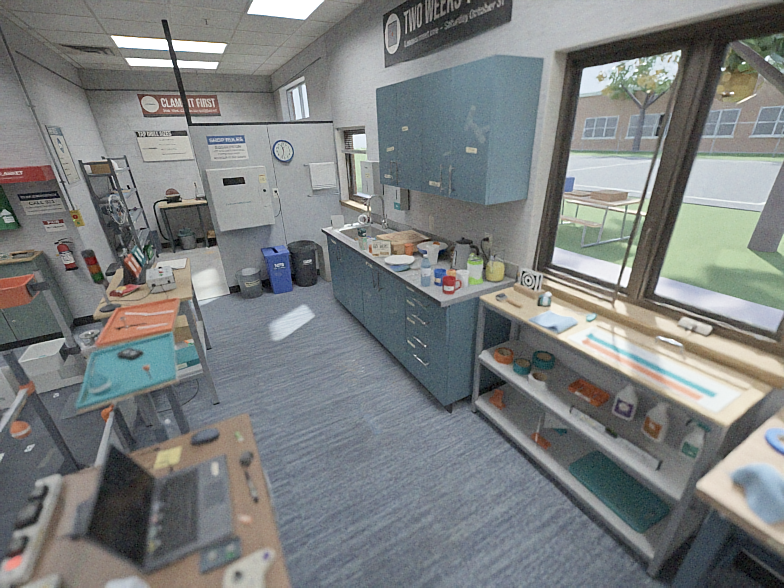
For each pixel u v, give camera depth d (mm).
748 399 1256
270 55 4983
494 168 1897
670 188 1549
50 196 3418
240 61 5294
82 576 958
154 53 4631
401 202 3228
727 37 1291
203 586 927
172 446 1359
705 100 1384
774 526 908
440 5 2344
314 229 4808
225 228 4053
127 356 1544
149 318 1915
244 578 917
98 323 3941
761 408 1354
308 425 2427
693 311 1583
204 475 1216
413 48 2689
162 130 6059
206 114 6274
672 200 1576
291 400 2665
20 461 2223
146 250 5425
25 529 1047
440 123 2129
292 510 1876
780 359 1348
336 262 3777
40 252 3469
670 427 1678
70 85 4742
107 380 1342
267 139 4152
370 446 2243
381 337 3131
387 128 2683
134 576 954
